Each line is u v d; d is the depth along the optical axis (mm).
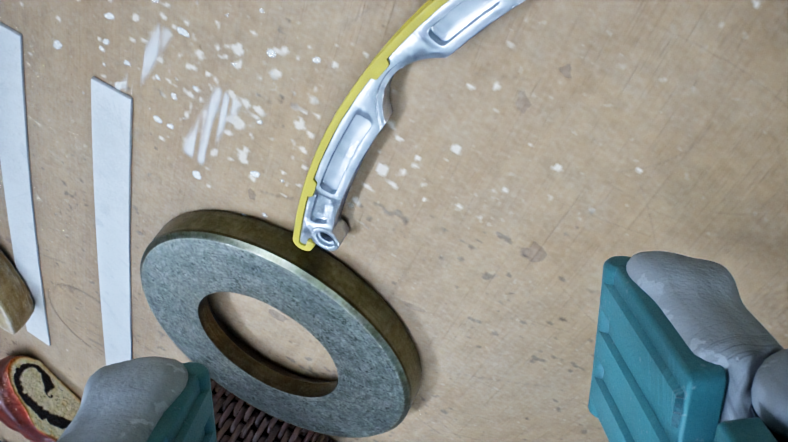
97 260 484
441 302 372
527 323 357
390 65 278
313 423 467
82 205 447
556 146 286
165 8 316
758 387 65
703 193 272
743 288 292
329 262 377
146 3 319
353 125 308
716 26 229
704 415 69
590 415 385
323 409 450
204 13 310
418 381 414
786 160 248
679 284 81
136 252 456
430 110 298
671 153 267
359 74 300
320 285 371
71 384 660
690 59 240
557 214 307
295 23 295
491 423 425
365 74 284
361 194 344
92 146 400
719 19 227
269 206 376
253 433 491
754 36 225
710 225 280
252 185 370
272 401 469
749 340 72
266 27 302
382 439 487
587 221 303
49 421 649
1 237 526
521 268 335
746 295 294
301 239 365
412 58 273
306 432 502
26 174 448
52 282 536
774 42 223
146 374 90
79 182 432
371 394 416
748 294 293
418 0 267
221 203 390
